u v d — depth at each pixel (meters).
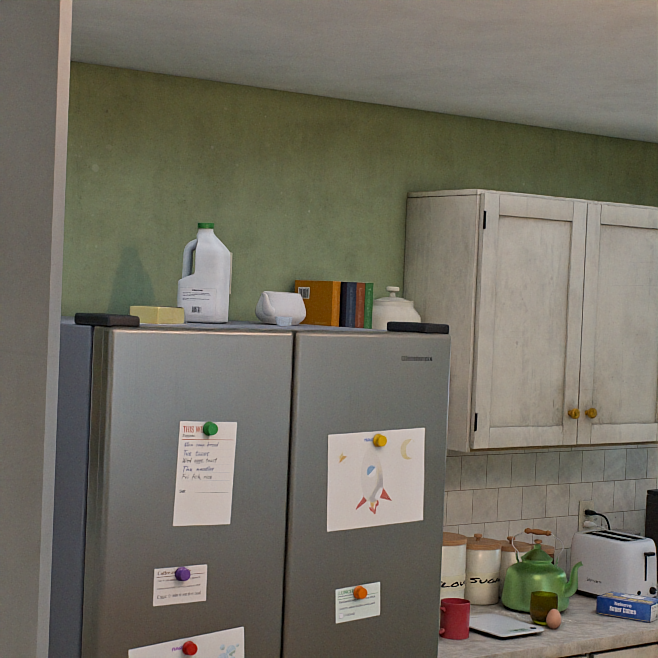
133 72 3.861
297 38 3.283
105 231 3.833
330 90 4.105
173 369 3.023
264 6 2.929
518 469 4.752
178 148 3.953
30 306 0.171
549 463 4.836
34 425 0.172
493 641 3.991
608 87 3.831
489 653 3.854
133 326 2.978
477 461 4.644
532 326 4.320
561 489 4.874
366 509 3.342
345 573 3.314
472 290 4.191
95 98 3.799
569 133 4.834
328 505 3.276
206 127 4.002
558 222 4.366
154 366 2.996
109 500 2.948
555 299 4.372
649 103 4.101
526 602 4.338
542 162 4.766
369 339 3.326
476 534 4.510
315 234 4.237
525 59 3.441
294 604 3.233
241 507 3.138
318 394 3.247
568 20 2.944
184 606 3.064
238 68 3.766
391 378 3.369
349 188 4.303
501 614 4.338
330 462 3.274
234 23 3.130
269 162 4.130
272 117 4.130
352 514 3.318
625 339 4.562
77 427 3.039
